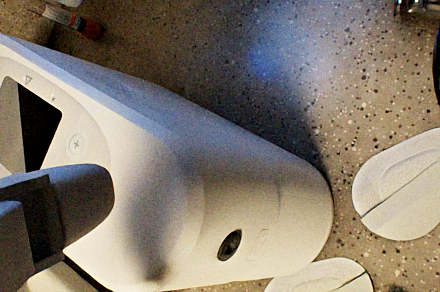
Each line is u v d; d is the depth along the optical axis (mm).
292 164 306
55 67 262
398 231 308
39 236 146
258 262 272
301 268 332
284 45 371
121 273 219
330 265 329
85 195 155
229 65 395
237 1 400
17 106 268
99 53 477
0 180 143
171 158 213
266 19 383
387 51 330
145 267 214
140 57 447
